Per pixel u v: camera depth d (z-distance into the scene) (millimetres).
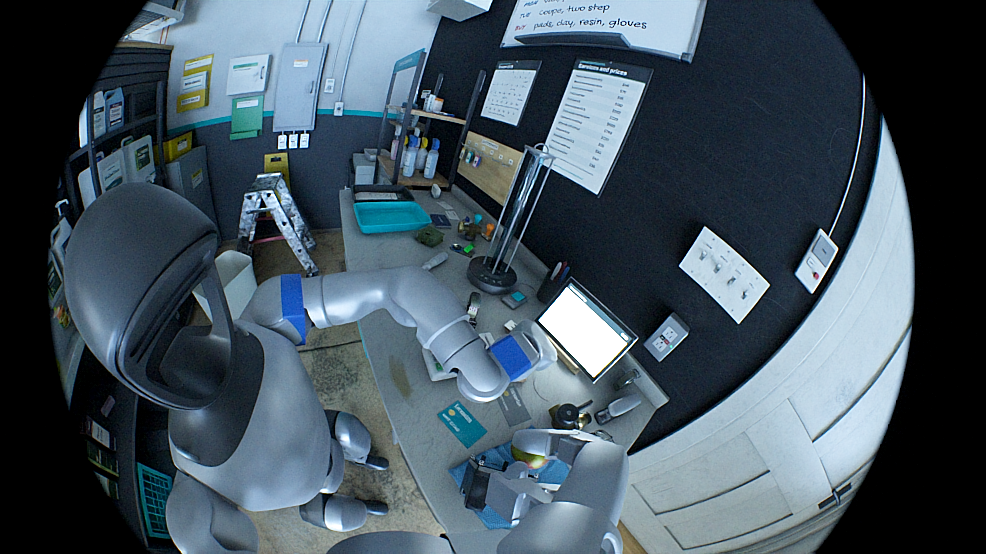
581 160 667
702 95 315
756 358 299
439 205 1144
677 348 489
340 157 1769
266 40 710
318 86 1204
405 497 789
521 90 803
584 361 558
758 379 277
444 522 244
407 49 1386
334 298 251
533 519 65
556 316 623
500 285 711
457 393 446
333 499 319
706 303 422
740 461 327
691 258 425
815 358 183
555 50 625
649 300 557
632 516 631
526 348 268
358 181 1608
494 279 726
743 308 320
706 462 441
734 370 347
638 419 482
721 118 298
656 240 524
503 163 953
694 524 372
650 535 516
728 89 249
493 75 917
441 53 1314
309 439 199
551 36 550
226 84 732
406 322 304
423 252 792
